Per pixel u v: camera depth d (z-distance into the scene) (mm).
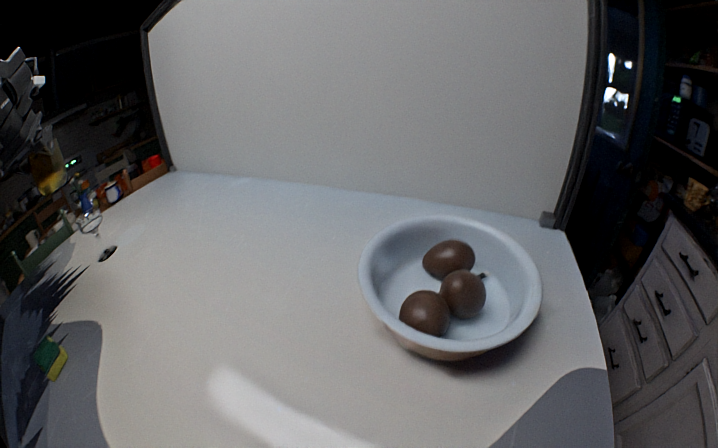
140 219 561
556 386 198
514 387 211
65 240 460
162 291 333
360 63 459
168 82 685
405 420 197
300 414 202
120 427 124
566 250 396
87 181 861
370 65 455
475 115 435
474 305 258
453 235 374
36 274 283
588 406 163
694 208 363
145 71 668
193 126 750
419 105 467
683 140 526
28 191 774
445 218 371
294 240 461
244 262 407
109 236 483
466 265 320
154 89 735
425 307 241
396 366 251
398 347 273
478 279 271
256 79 560
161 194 714
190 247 444
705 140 365
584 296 299
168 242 459
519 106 392
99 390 149
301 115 575
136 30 1683
